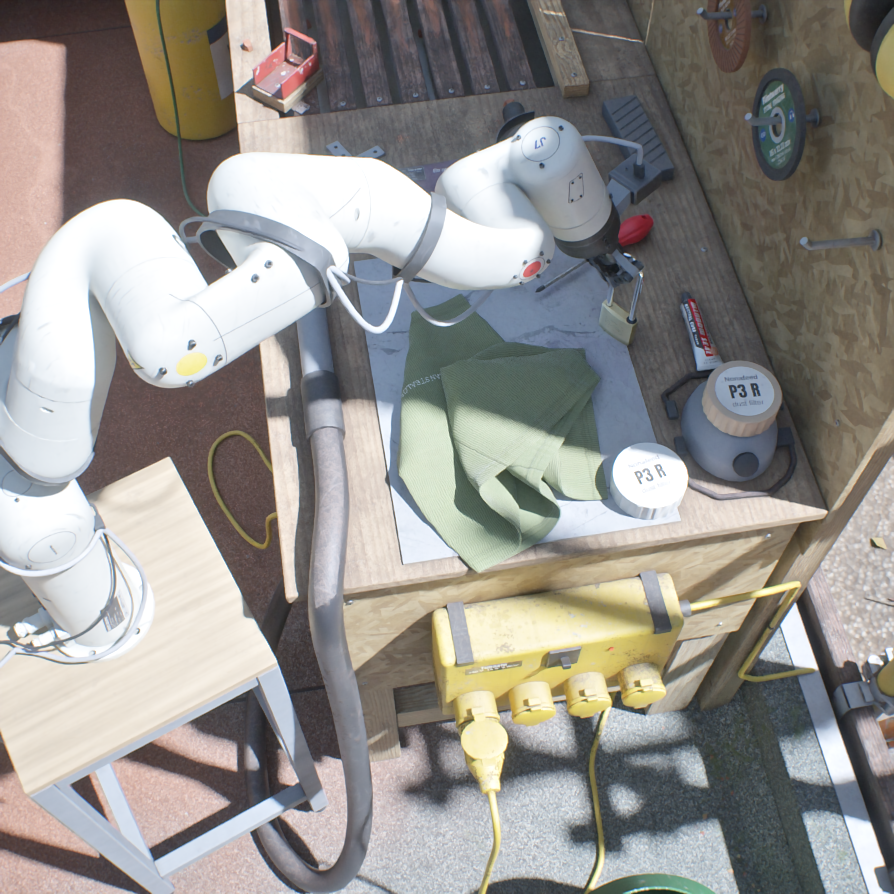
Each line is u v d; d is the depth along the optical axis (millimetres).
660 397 1376
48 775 1234
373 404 1371
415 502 1297
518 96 1652
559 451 1327
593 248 1206
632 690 1436
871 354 1136
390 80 1923
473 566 1251
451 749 1952
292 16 1748
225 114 2674
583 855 1859
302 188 928
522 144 1089
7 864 1849
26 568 1093
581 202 1125
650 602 1374
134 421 2304
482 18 2009
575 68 1647
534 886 1834
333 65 1687
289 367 1399
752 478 1308
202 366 912
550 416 1339
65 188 2645
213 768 1935
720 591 1495
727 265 1484
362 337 1423
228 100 2651
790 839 1806
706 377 1389
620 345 1412
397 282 1046
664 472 1282
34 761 1243
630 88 1661
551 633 1355
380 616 1372
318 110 1637
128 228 926
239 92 1658
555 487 1287
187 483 2229
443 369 1346
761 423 1255
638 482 1275
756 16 1262
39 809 1897
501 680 1415
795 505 1298
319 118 1628
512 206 1076
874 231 1084
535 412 1335
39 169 2677
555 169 1072
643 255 1493
